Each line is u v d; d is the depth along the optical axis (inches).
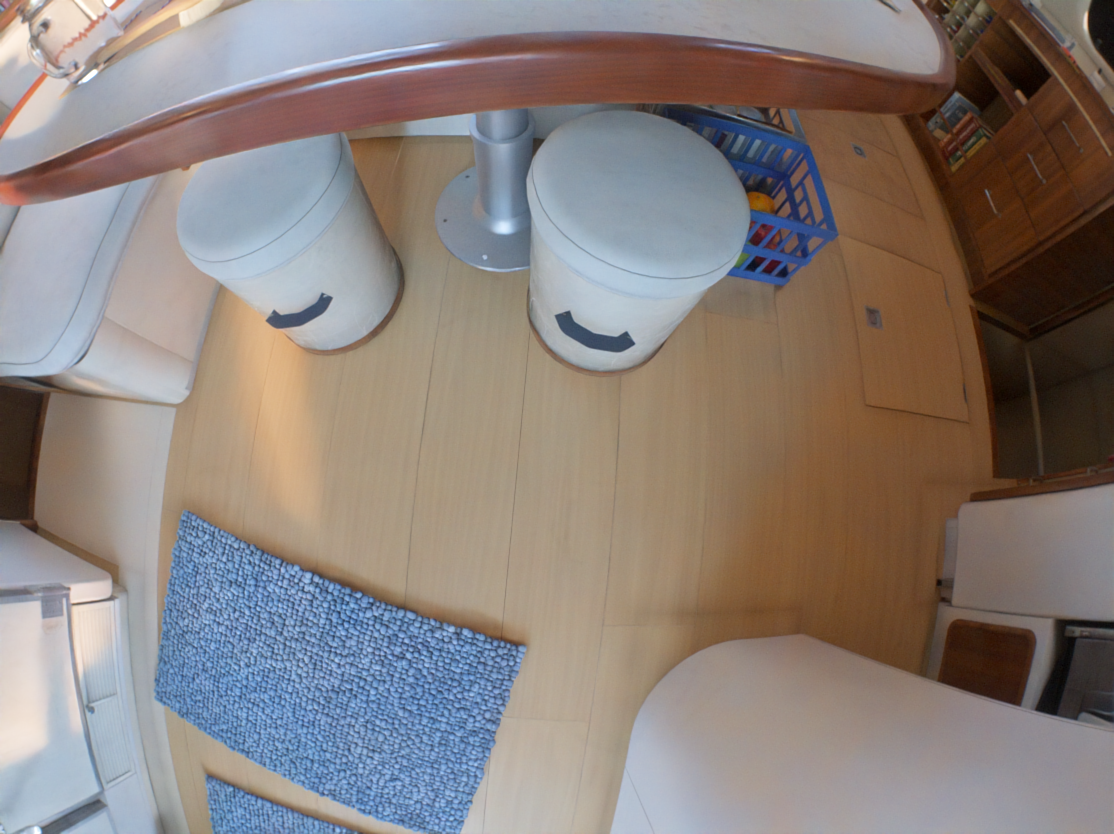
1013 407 59.95
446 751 27.98
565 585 31.28
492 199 32.85
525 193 32.94
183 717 27.53
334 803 27.04
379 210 37.56
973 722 8.39
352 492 32.58
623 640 30.41
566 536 31.99
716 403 33.94
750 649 24.91
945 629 26.83
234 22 7.47
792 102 7.49
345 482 32.73
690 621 30.61
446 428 33.56
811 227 27.00
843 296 36.14
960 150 32.61
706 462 33.02
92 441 33.10
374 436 33.43
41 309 17.69
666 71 6.66
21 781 8.58
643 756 22.71
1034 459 52.21
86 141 6.80
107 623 25.20
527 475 32.87
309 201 19.69
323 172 19.93
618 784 27.80
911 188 40.14
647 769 21.41
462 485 32.73
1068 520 14.87
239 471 32.83
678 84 7.01
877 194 39.37
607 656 30.17
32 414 66.93
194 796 25.98
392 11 7.05
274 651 29.67
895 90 6.84
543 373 34.39
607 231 18.88
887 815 6.75
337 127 7.26
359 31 6.89
